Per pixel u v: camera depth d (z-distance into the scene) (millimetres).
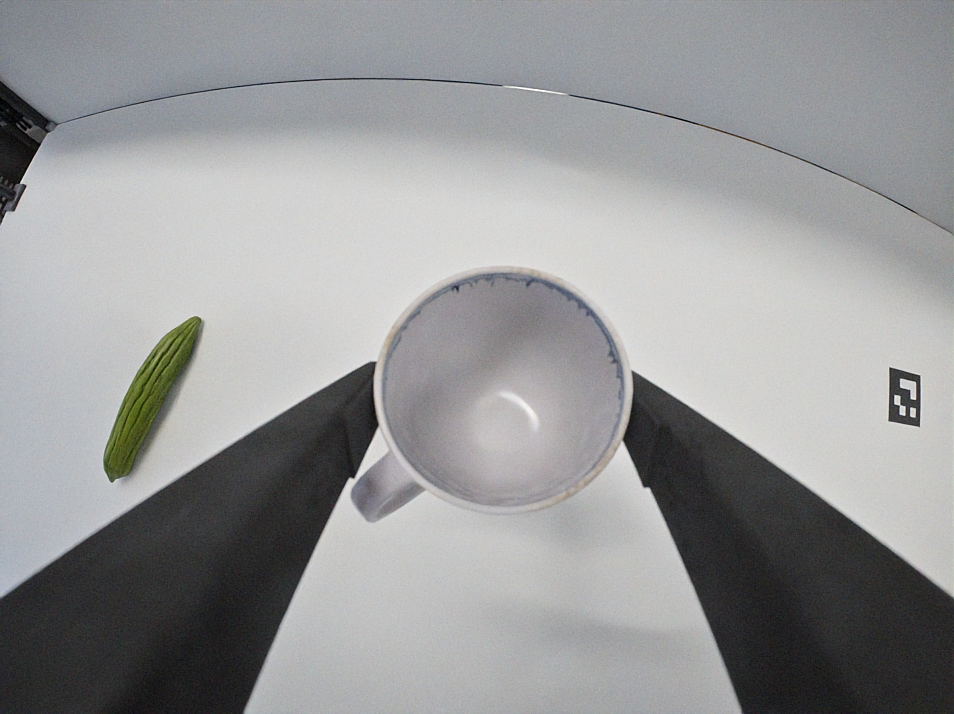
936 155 220
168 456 324
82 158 471
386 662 266
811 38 202
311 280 345
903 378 263
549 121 357
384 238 346
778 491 54
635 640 251
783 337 288
